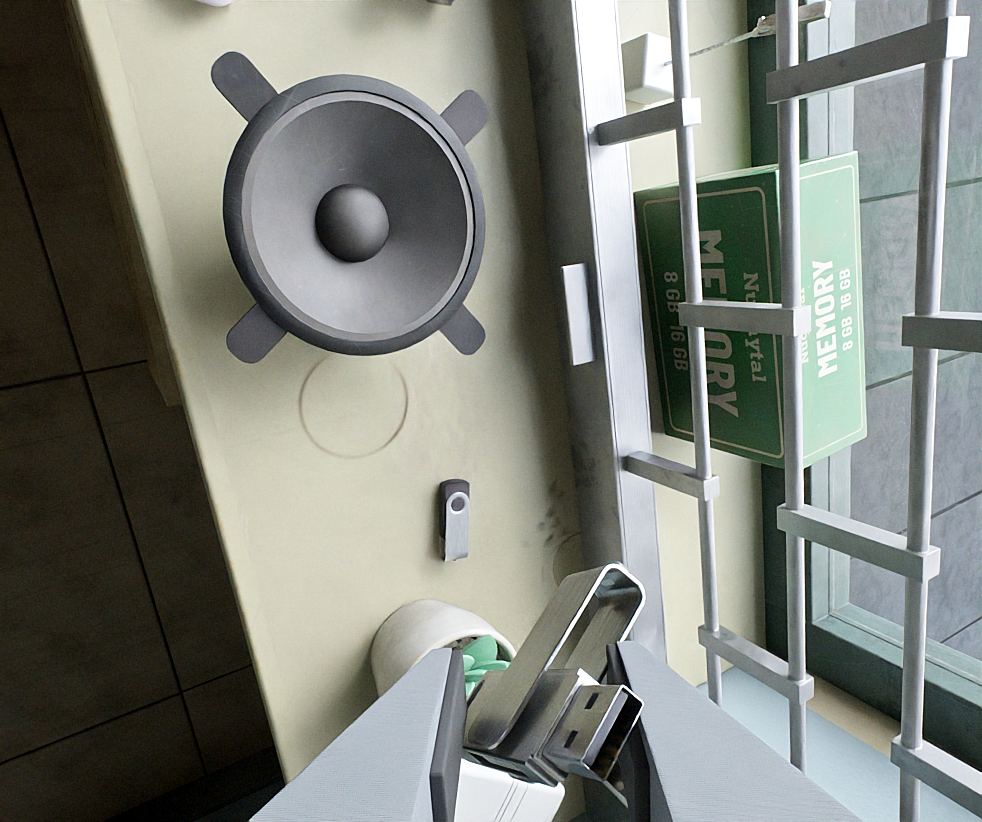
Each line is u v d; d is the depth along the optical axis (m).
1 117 0.770
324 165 0.353
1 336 0.803
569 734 0.099
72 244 0.819
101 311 0.845
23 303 0.807
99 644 0.913
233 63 0.313
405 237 0.382
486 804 0.478
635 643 0.121
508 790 0.486
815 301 0.418
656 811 0.088
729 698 0.599
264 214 0.333
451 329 0.388
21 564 0.854
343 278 0.369
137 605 0.926
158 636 0.947
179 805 0.962
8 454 0.827
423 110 0.355
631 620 0.125
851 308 0.435
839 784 0.501
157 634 0.945
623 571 0.127
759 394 0.445
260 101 0.321
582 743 0.094
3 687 0.870
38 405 0.832
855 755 0.523
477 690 0.142
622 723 0.098
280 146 0.330
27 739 0.894
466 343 0.394
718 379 0.472
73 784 0.930
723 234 0.429
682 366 0.499
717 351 0.464
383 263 0.381
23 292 0.805
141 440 0.894
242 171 0.320
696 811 0.078
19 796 0.902
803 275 0.409
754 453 0.465
